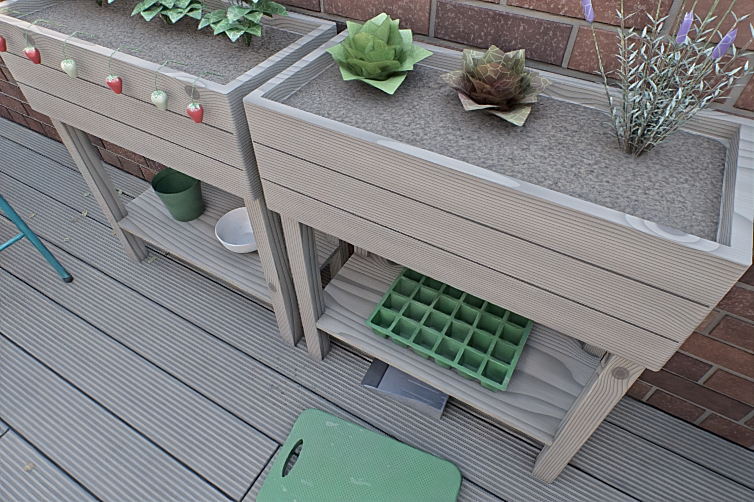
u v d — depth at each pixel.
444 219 0.652
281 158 0.749
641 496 1.025
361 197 0.711
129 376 1.228
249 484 1.046
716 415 1.077
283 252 1.051
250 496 1.029
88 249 1.541
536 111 0.730
